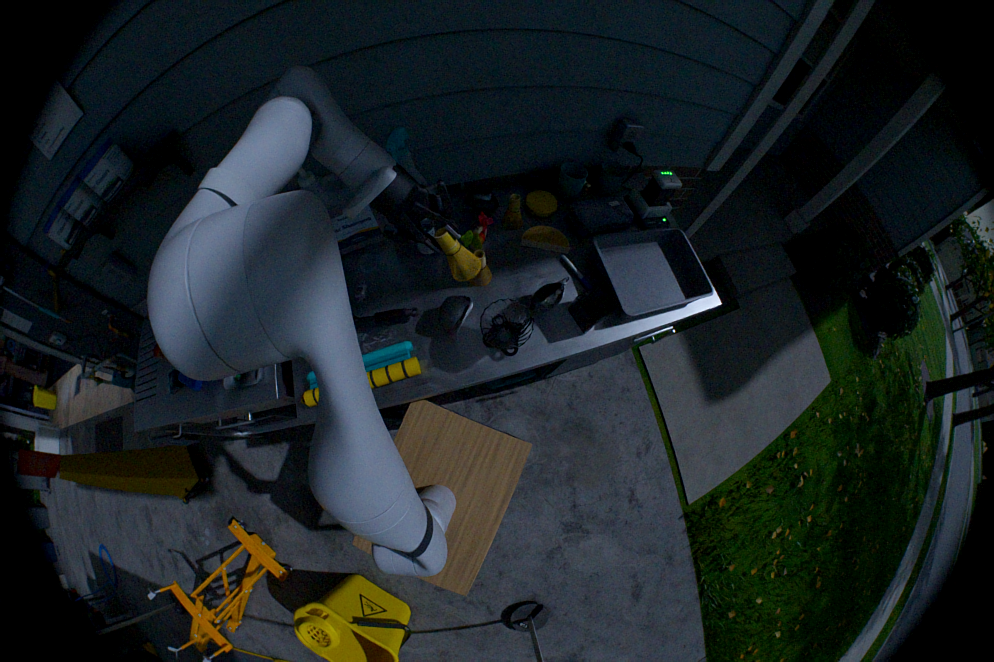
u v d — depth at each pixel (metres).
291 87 0.198
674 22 0.378
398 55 0.402
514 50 0.455
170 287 0.069
